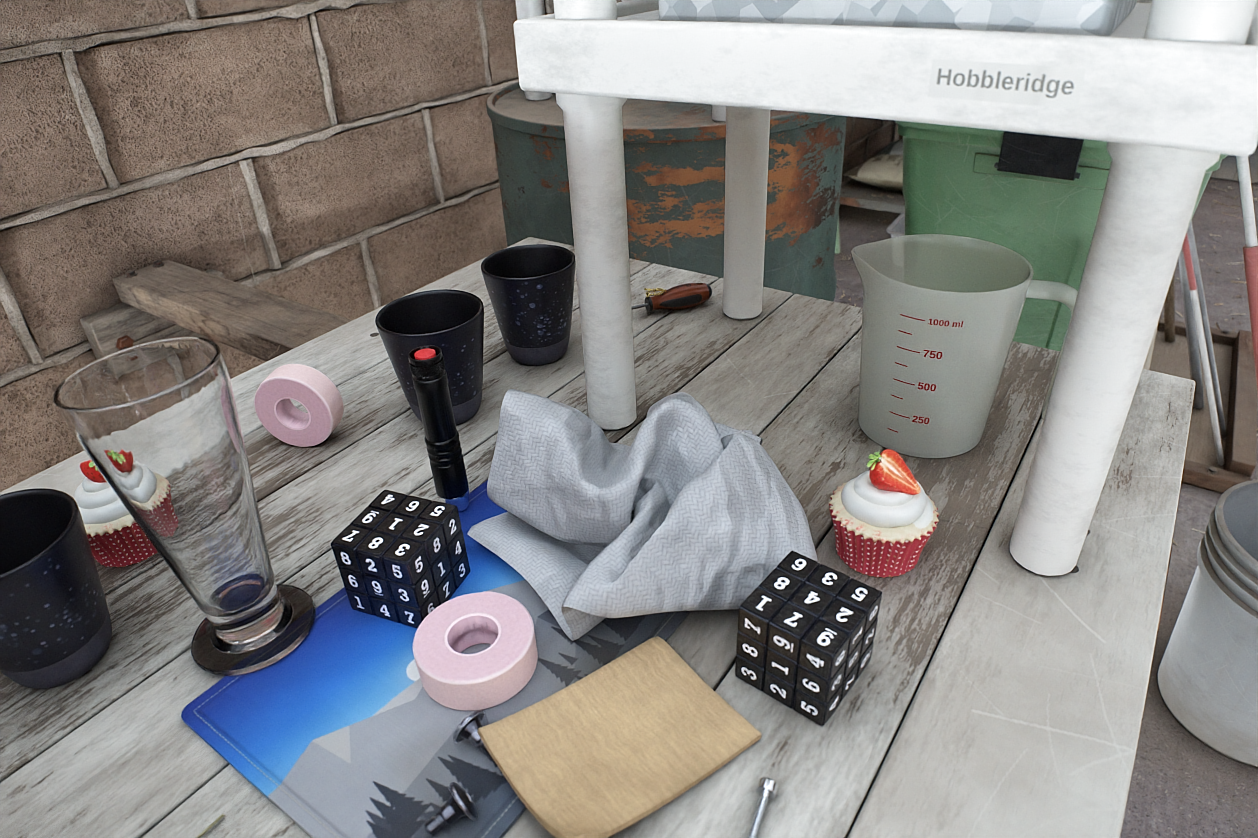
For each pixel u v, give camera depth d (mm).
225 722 435
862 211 3550
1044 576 505
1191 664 1232
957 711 423
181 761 418
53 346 1129
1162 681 1324
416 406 678
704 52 451
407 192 1592
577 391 735
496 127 1155
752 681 442
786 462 626
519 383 753
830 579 435
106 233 1148
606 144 549
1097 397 432
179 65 1165
